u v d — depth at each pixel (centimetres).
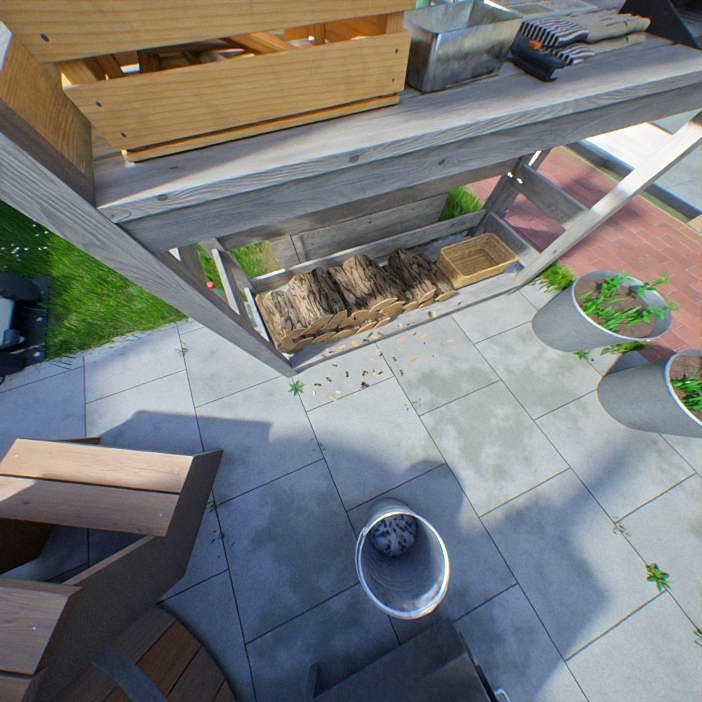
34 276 142.0
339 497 94.3
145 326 124.9
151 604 70.6
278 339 89.6
